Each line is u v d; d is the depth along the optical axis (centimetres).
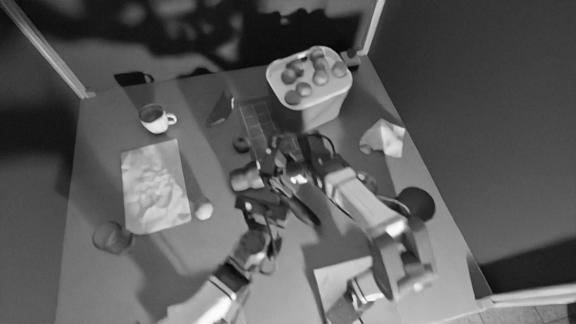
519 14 63.3
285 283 87.1
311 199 100.1
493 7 68.9
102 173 102.9
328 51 104.4
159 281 86.6
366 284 65.1
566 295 62.3
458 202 93.8
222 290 58.5
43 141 91.0
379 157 108.6
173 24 103.8
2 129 76.2
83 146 107.9
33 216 80.9
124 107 116.9
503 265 81.0
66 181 98.5
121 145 108.5
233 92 121.9
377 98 122.2
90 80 115.4
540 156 64.9
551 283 68.2
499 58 70.0
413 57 101.8
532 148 66.3
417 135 108.5
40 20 92.5
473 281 88.7
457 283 88.3
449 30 83.5
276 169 76.3
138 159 105.7
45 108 95.2
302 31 119.0
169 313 81.2
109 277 86.8
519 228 73.7
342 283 86.0
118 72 115.3
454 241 94.3
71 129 107.5
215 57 119.9
